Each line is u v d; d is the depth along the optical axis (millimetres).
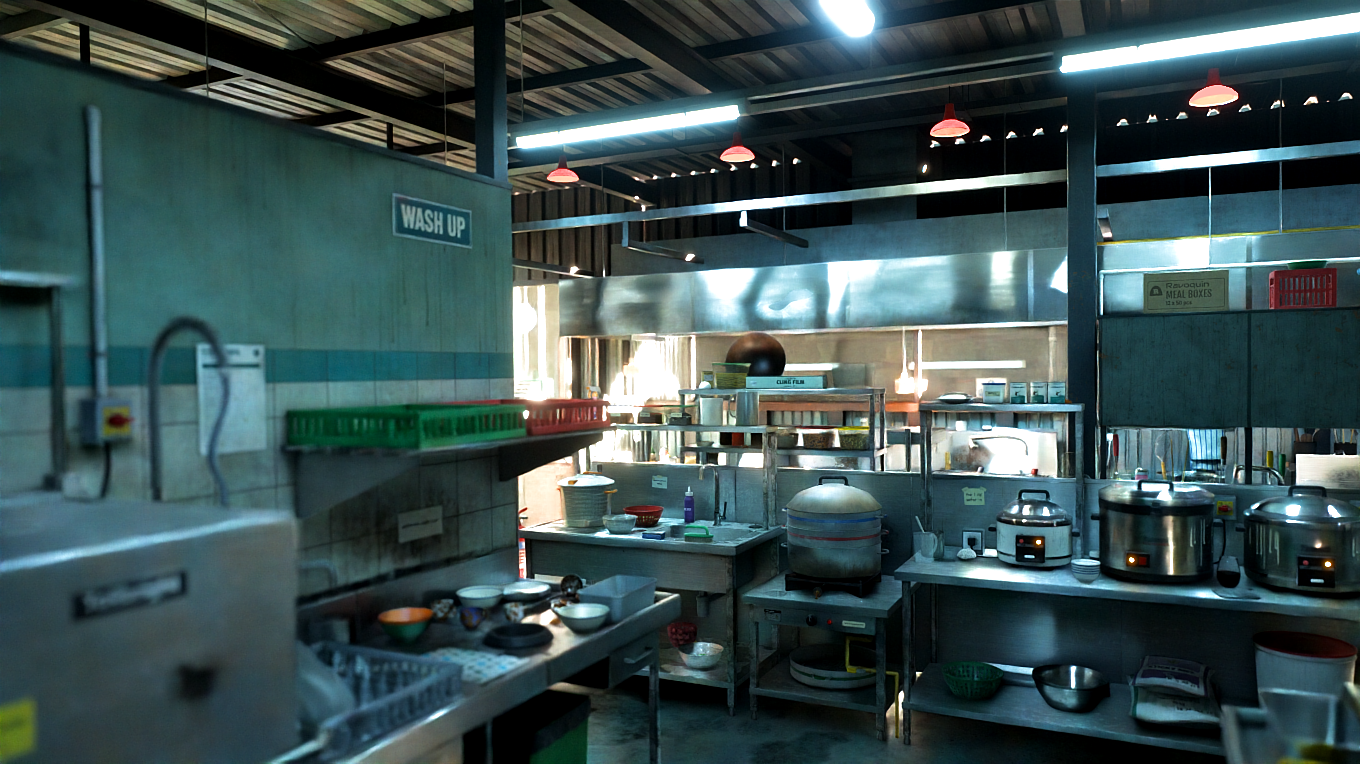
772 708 4762
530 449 3598
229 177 2587
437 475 3350
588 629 3015
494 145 3652
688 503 5366
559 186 9258
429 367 3312
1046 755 4145
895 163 7183
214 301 2545
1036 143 7405
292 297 2778
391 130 6336
